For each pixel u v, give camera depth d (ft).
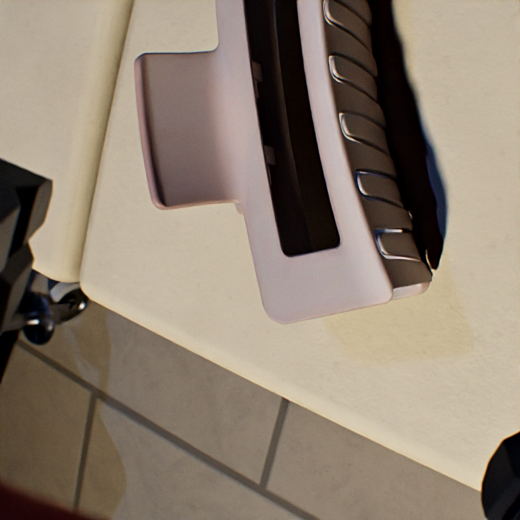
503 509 0.249
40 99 0.864
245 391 2.840
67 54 0.833
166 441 3.089
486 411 0.576
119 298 0.802
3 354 3.718
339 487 2.619
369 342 0.633
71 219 0.853
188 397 3.007
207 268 0.729
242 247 0.704
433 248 0.596
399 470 2.481
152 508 3.163
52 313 3.052
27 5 0.874
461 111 0.575
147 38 0.761
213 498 2.959
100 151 0.846
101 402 3.306
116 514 3.300
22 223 0.214
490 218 0.567
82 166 0.839
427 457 0.611
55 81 0.847
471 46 0.567
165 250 0.760
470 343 0.582
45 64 0.857
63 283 3.125
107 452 3.305
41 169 0.868
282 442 2.750
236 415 2.872
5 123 0.906
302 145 0.661
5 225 0.190
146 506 3.183
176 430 3.057
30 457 3.644
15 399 3.683
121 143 0.789
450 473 0.603
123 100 0.784
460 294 0.585
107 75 0.819
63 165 0.844
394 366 0.621
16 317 2.991
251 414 2.830
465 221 0.579
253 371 0.708
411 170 0.603
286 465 2.745
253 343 0.703
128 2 0.805
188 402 3.009
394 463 2.491
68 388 3.430
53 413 3.508
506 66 0.552
